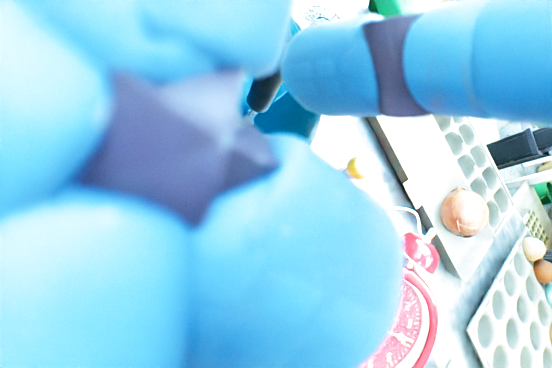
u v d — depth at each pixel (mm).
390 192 373
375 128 378
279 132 206
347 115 54
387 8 438
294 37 51
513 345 406
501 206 521
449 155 439
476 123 2271
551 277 485
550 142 706
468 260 407
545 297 493
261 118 188
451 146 495
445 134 461
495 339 374
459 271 390
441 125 493
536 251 488
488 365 347
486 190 482
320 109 53
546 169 2640
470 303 401
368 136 382
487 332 384
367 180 355
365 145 373
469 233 377
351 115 54
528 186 1923
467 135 528
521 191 1826
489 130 2382
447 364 311
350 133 363
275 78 130
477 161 527
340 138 350
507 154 790
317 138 328
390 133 410
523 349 422
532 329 459
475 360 370
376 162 375
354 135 366
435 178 442
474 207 374
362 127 381
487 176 529
